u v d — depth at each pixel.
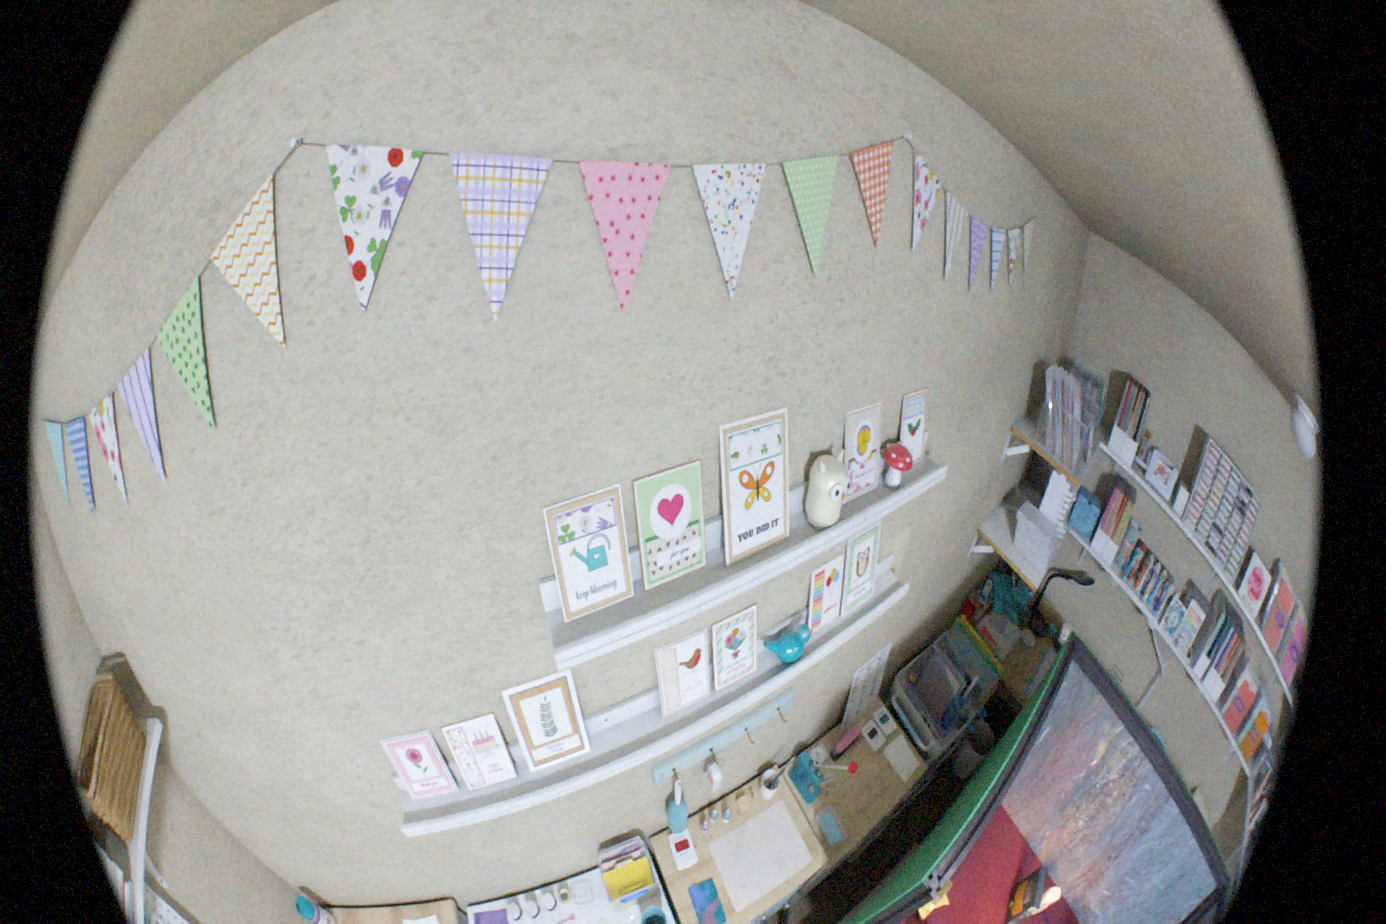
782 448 0.635
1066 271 1.094
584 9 0.299
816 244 0.520
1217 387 0.528
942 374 0.816
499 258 0.363
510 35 0.283
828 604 0.907
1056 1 0.128
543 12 0.285
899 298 0.650
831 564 0.877
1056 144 0.455
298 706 0.425
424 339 0.365
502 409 0.436
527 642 0.584
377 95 0.246
